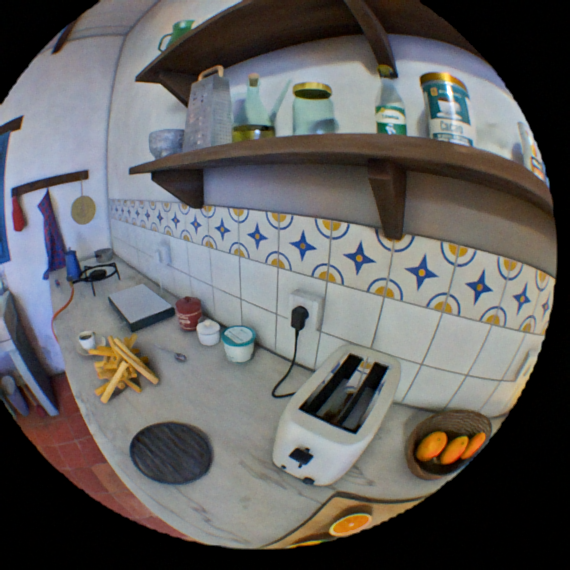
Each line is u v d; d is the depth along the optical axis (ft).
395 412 1.427
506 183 0.476
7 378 2.252
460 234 1.105
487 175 0.508
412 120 1.127
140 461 1.004
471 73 0.624
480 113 0.747
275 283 2.159
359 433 0.824
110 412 1.383
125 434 1.213
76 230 4.739
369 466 0.984
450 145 0.552
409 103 1.095
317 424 0.923
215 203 2.488
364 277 1.600
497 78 0.366
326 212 1.720
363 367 1.279
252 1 0.803
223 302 2.740
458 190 1.054
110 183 4.929
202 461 1.094
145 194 3.585
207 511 0.688
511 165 0.379
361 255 1.584
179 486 0.873
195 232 2.786
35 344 3.829
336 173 1.592
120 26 3.091
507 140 0.646
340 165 1.556
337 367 1.309
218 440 1.338
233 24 1.101
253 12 0.944
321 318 1.895
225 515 0.671
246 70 1.817
